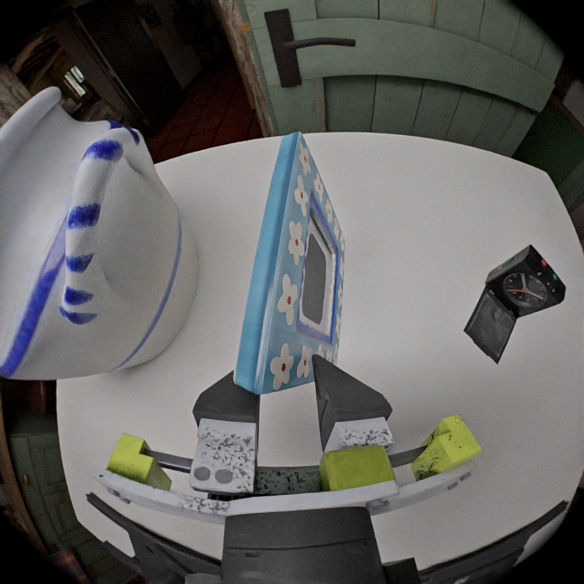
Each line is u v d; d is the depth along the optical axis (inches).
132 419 9.30
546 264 5.05
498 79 8.49
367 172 11.56
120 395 9.84
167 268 7.76
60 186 3.38
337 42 8.39
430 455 2.64
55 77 87.49
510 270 6.53
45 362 3.73
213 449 2.62
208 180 13.48
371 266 9.82
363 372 8.49
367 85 13.51
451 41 7.07
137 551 5.16
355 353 8.79
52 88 2.25
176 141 75.16
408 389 7.90
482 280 8.57
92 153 2.60
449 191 10.35
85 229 3.07
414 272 9.37
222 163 13.83
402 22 7.13
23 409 23.38
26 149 2.20
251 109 73.08
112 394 9.94
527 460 4.78
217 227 11.99
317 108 15.51
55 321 3.63
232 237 11.58
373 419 3.14
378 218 10.52
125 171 5.02
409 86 12.97
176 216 8.79
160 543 5.61
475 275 8.72
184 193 13.54
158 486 2.41
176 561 4.97
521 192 9.43
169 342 10.07
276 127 17.73
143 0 30.93
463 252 9.18
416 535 5.10
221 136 69.21
